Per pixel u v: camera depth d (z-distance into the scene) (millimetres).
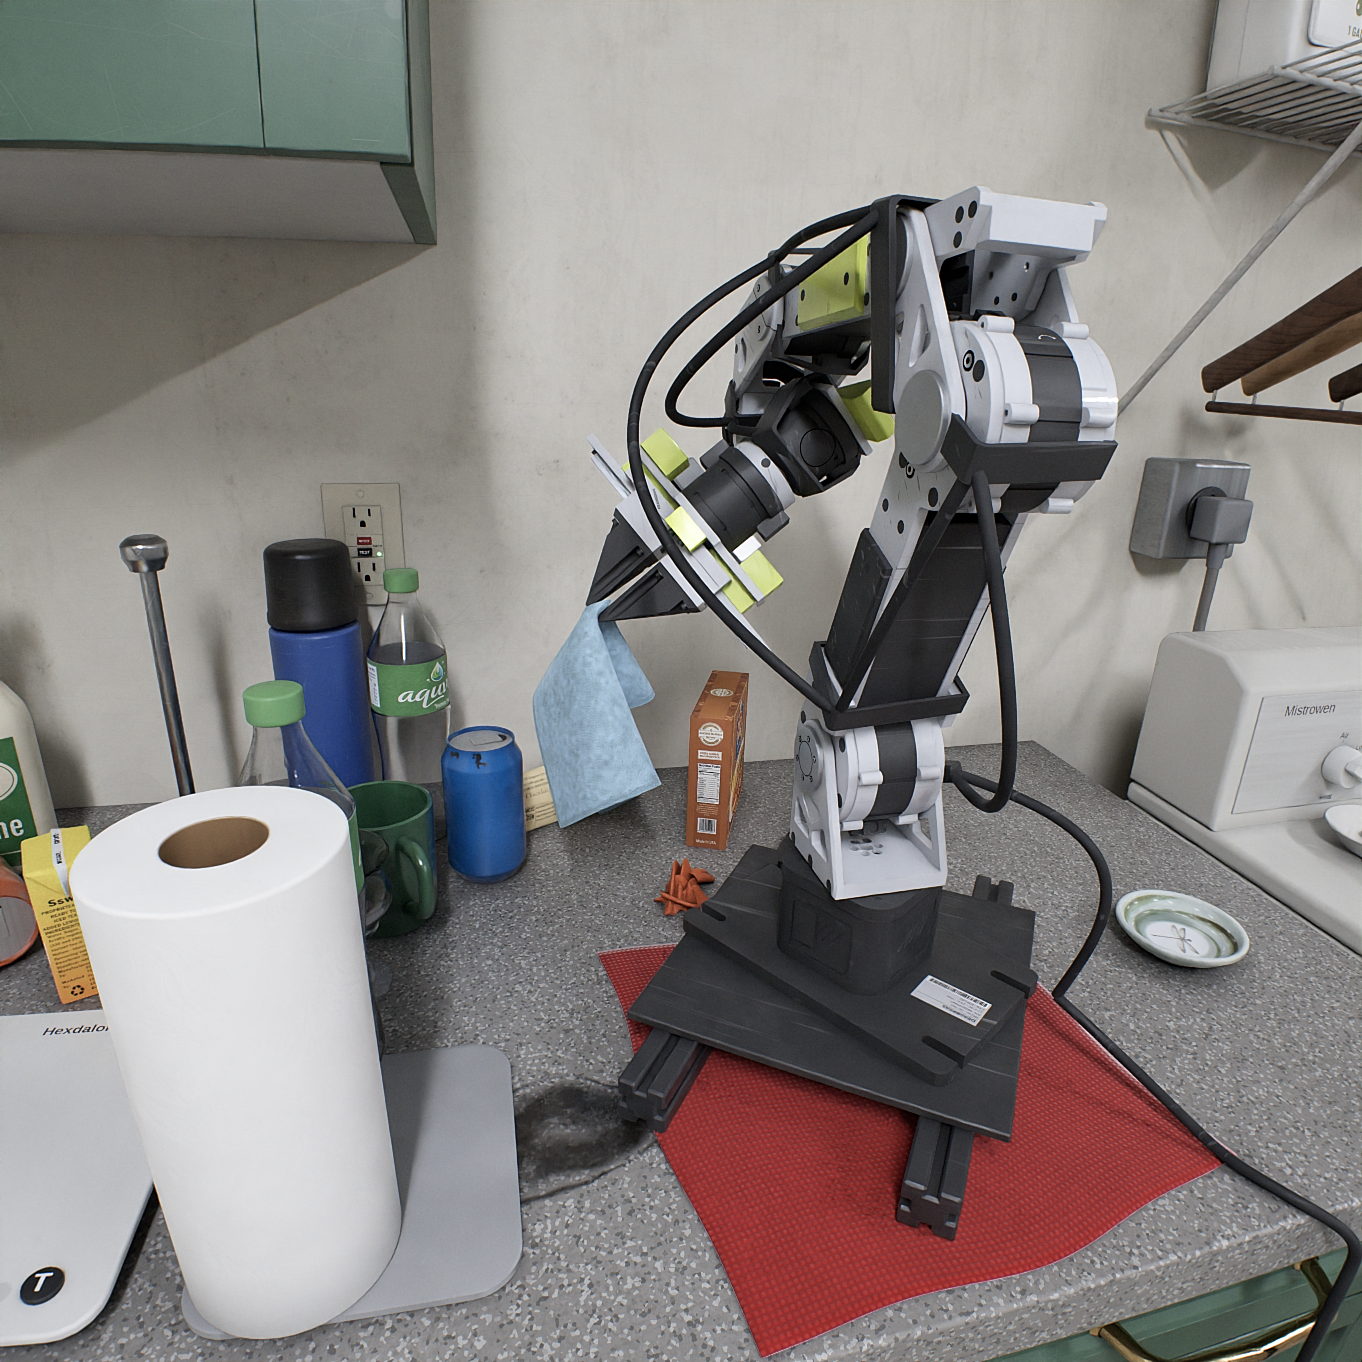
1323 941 667
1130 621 1031
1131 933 638
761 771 942
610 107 721
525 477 809
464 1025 557
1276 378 841
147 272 681
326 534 780
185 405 721
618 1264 405
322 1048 330
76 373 692
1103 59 800
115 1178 413
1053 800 896
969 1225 428
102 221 596
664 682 913
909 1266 406
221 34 386
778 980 543
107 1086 469
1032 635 1004
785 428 589
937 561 431
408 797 678
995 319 351
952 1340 385
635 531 604
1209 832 832
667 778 918
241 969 297
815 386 596
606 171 737
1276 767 819
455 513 805
